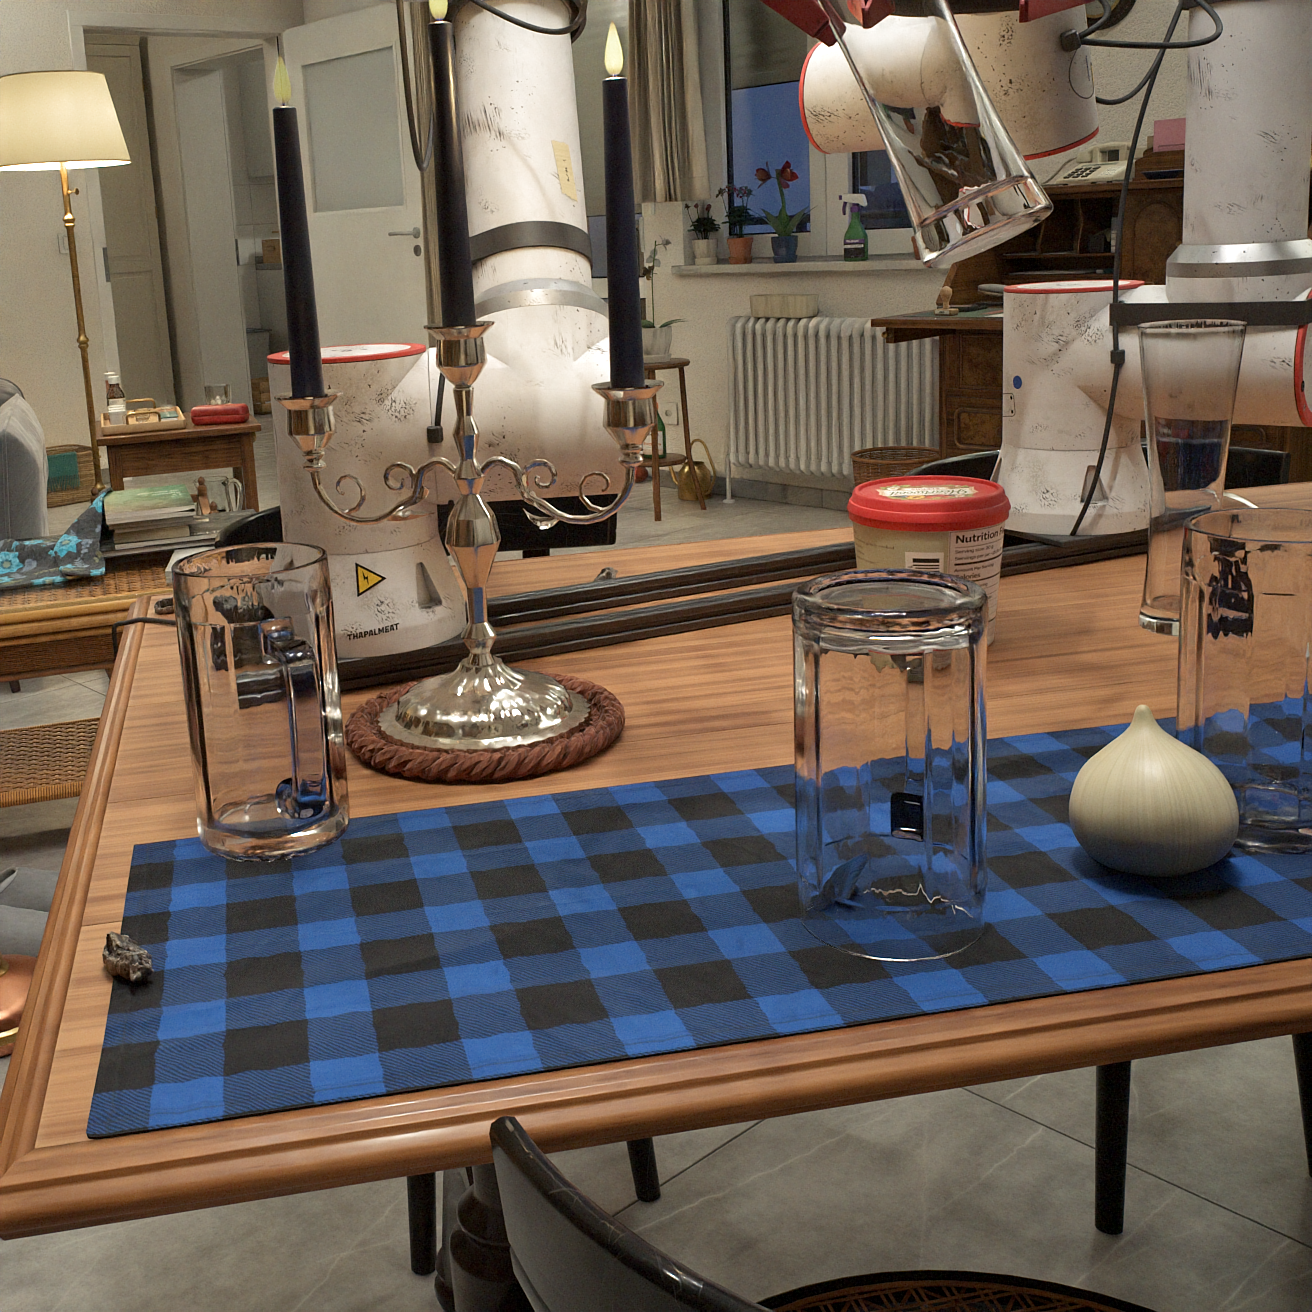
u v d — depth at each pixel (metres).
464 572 0.934
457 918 0.709
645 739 0.937
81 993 0.662
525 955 0.669
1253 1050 1.873
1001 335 4.126
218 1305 1.539
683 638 1.151
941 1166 1.687
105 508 2.710
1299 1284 1.475
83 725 2.965
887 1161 1.702
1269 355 1.173
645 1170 1.651
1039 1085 1.828
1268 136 1.160
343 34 6.779
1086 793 0.701
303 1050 0.603
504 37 1.130
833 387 5.036
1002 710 0.948
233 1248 1.624
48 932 0.742
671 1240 1.594
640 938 0.678
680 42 5.293
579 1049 0.591
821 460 5.176
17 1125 0.568
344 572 1.063
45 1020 0.642
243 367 8.820
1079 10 0.935
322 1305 1.529
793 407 5.189
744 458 5.401
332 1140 0.553
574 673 1.080
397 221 6.711
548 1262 0.506
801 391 5.144
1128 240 4.094
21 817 2.896
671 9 5.250
